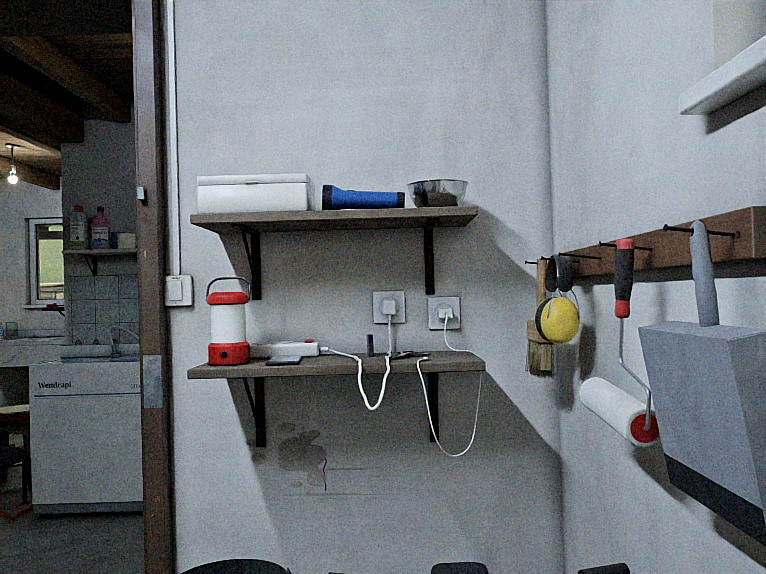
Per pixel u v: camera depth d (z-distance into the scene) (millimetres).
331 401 1775
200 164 1787
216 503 1772
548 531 1766
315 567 1768
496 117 1785
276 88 1789
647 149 1116
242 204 1549
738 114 826
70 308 4229
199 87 1790
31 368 3662
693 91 858
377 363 1490
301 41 1791
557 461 1769
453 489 1769
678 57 989
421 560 1767
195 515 1772
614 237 1292
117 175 4249
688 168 967
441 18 1790
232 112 1789
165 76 1791
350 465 1772
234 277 1606
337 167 1785
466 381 1774
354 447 1773
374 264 1780
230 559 1718
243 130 1788
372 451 1772
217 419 1776
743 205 821
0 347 6025
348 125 1786
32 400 3660
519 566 1765
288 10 1792
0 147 5381
